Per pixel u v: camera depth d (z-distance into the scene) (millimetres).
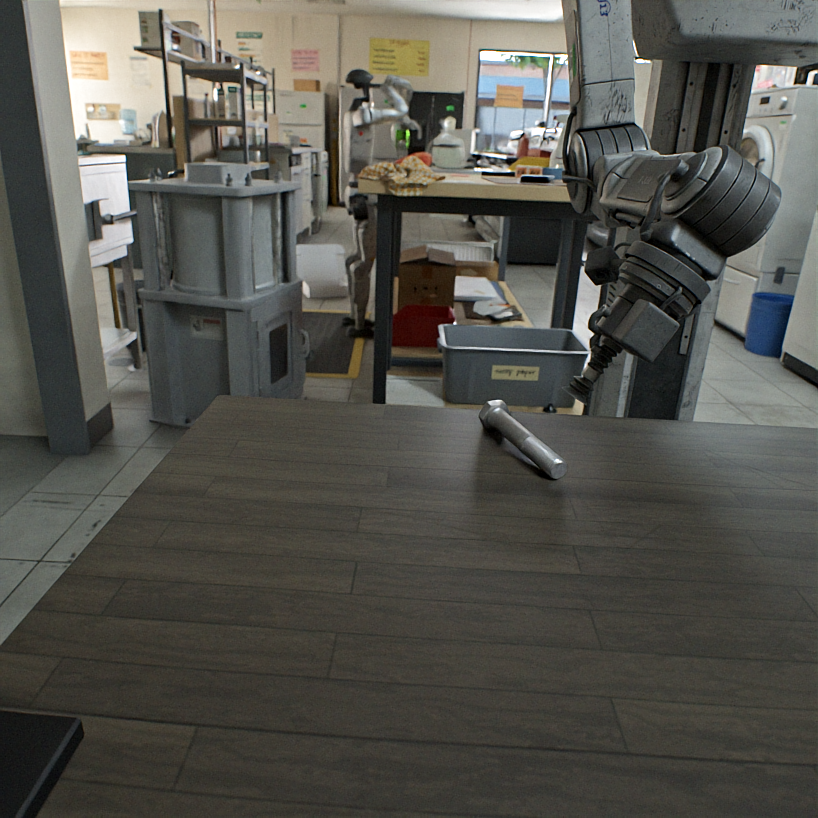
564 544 436
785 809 261
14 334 2144
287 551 417
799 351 3212
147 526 437
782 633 361
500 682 321
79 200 2055
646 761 281
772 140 3550
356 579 393
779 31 705
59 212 1939
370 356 3270
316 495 484
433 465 537
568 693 316
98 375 2241
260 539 429
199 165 2159
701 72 902
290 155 5917
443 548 427
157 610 360
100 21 10233
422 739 288
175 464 521
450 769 275
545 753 284
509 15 9715
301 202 6522
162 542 421
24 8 1685
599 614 371
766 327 3500
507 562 415
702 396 2913
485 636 351
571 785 269
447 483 509
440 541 434
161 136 4903
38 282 1947
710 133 930
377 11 9836
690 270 477
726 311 3992
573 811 259
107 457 2152
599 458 560
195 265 2201
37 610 356
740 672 332
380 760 278
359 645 342
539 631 356
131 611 358
